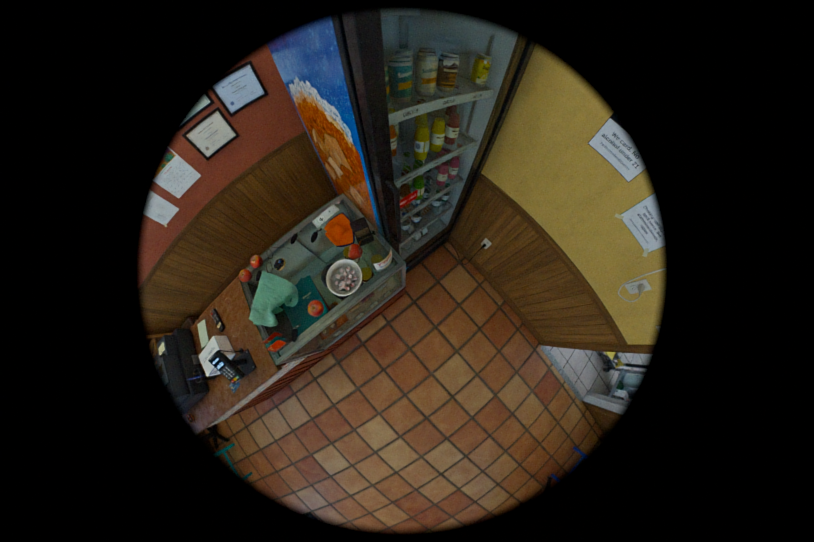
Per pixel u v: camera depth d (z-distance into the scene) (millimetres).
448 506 916
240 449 1057
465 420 1254
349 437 1214
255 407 1257
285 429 1204
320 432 1219
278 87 738
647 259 363
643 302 429
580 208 553
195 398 480
